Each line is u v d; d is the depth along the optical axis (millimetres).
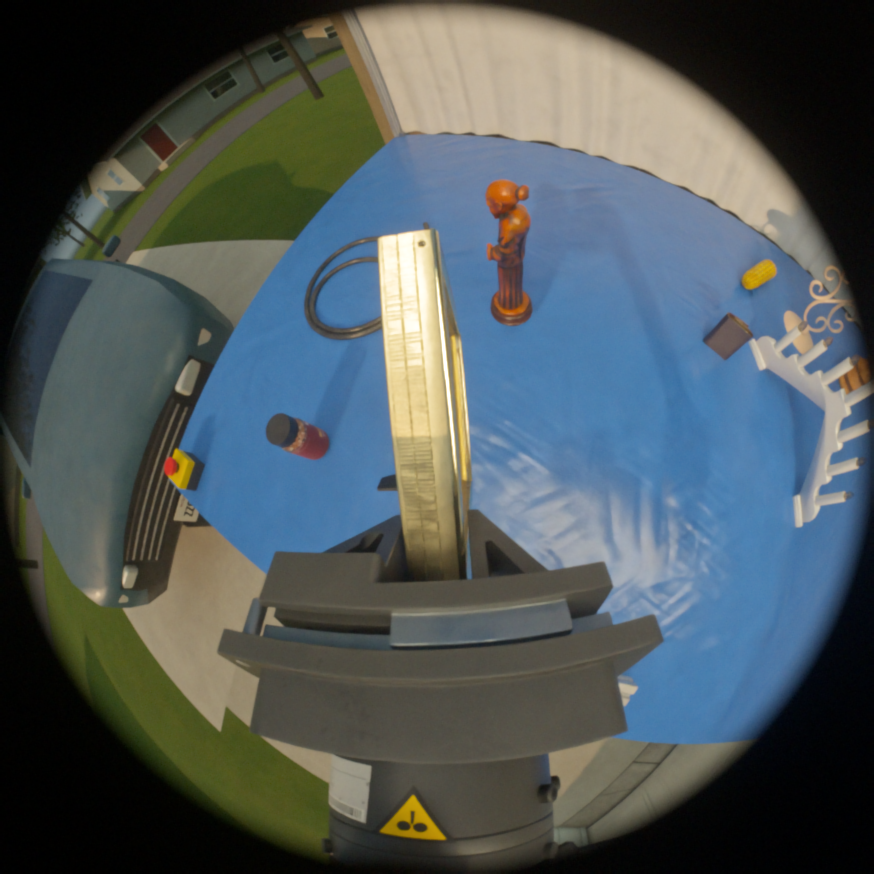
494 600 66
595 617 65
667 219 531
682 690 332
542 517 464
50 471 841
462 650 57
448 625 64
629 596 406
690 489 420
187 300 1039
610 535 436
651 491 435
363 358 584
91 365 902
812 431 359
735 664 311
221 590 1515
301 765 1160
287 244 2038
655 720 328
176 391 1066
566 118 537
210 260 2305
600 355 498
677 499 422
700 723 292
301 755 1182
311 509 539
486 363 535
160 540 1145
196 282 2267
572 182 602
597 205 572
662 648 368
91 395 873
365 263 644
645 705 344
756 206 402
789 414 385
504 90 516
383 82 570
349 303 624
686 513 413
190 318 1032
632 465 451
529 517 468
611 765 881
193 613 1524
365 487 528
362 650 58
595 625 63
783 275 431
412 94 608
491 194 302
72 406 874
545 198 600
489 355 537
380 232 661
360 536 106
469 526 117
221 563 1551
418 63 475
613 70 305
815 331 346
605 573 66
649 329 489
